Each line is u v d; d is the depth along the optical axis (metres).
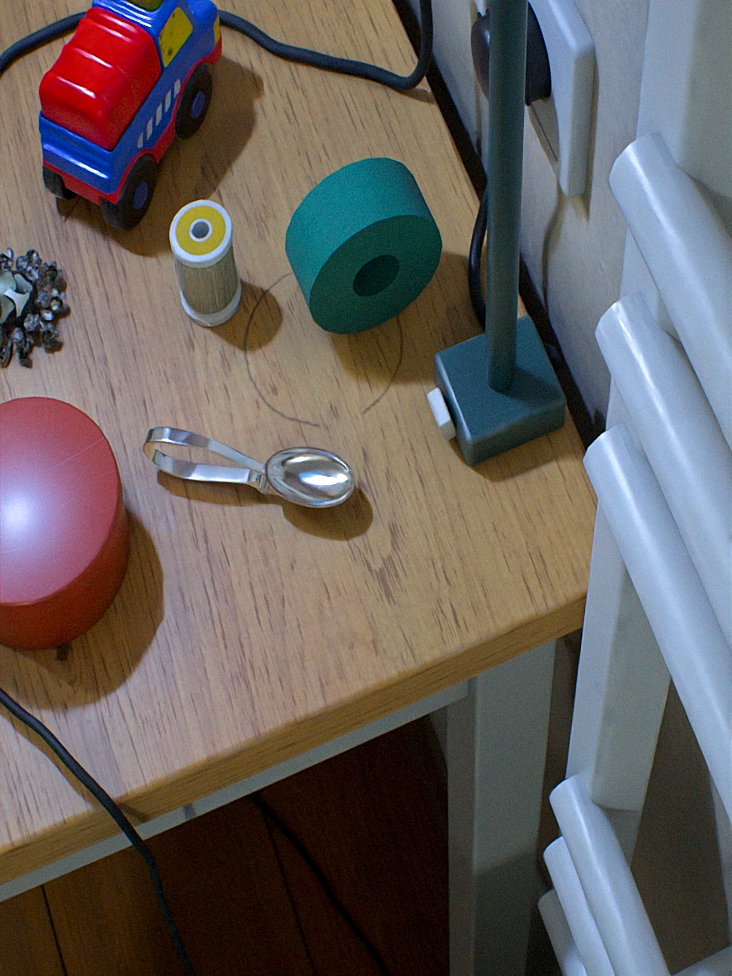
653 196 0.448
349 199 0.802
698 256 0.439
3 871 0.766
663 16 0.429
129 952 1.516
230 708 0.777
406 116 0.907
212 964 1.509
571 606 0.796
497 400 0.812
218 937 1.519
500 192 0.708
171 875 1.544
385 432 0.831
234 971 1.506
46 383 0.850
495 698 0.917
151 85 0.849
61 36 0.940
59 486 0.777
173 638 0.792
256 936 1.518
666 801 0.938
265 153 0.901
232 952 1.513
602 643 0.666
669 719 0.888
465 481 0.818
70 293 0.871
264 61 0.926
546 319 0.905
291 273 0.869
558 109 0.757
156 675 0.785
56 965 1.513
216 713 0.776
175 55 0.859
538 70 0.752
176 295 0.867
